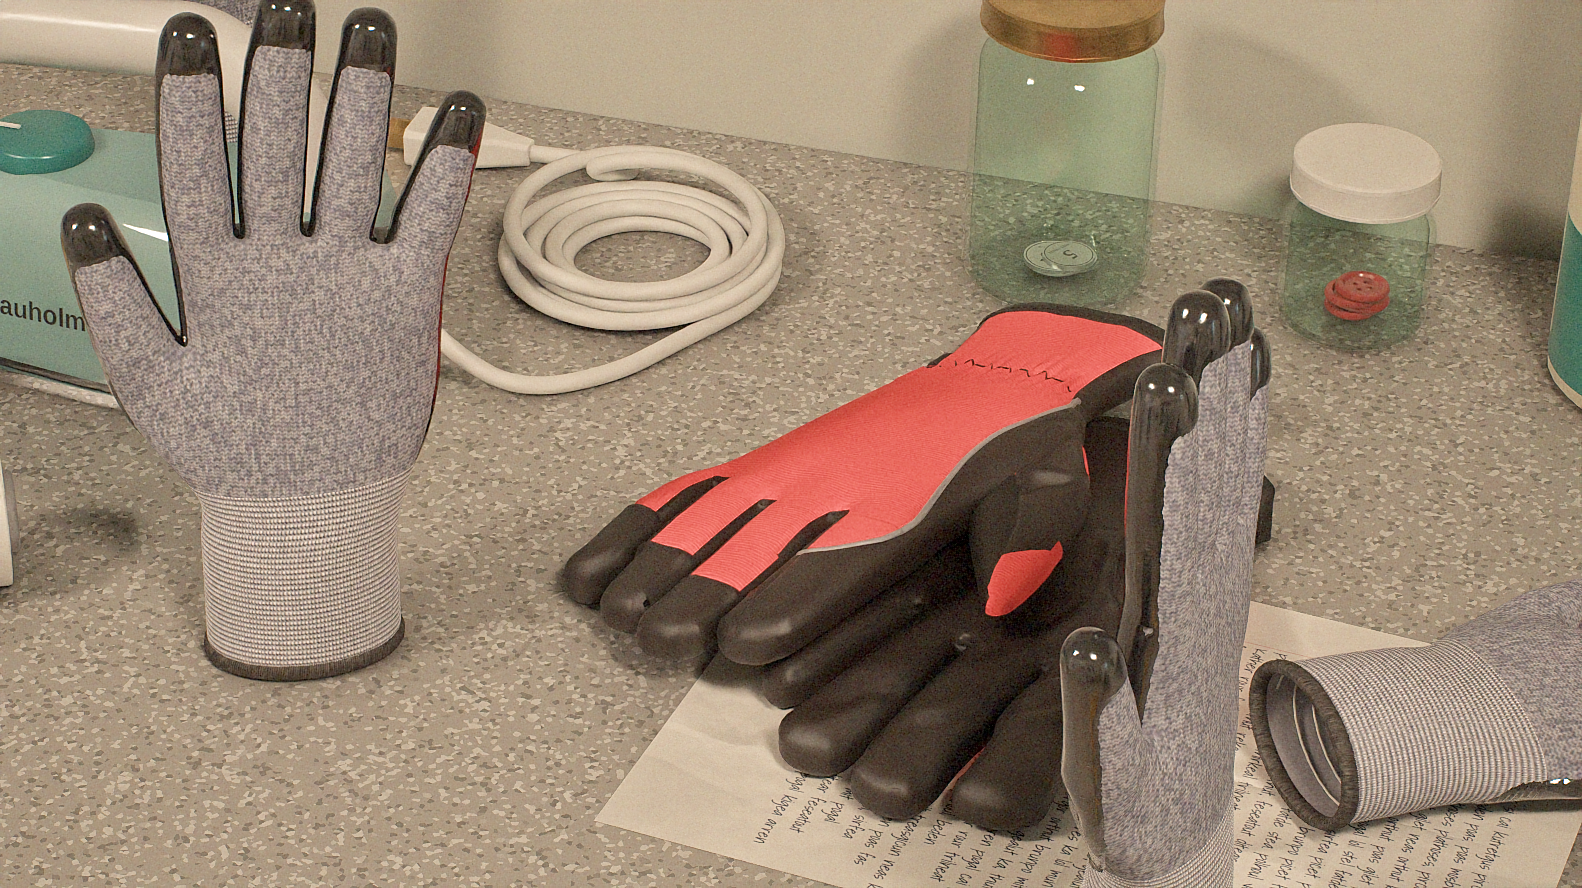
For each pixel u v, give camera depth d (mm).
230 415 1315
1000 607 1347
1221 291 1135
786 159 1698
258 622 1354
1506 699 1308
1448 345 1581
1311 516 1473
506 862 1287
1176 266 1629
